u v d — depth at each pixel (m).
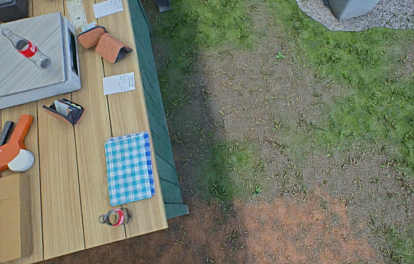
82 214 0.850
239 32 2.038
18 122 0.920
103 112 0.951
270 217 1.636
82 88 0.983
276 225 1.621
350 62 1.929
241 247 1.584
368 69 1.908
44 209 0.860
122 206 0.854
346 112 1.818
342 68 1.917
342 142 1.757
